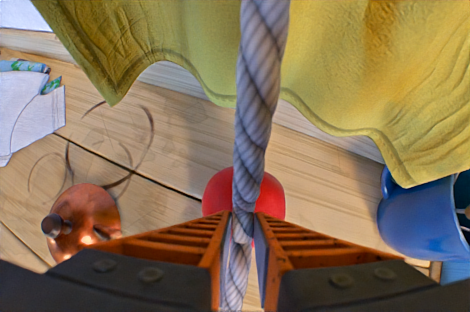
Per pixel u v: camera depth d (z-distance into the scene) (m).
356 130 0.112
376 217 0.185
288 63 0.100
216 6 0.063
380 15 0.051
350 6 0.058
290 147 0.210
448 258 0.104
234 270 0.091
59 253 0.131
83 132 0.199
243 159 0.069
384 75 0.066
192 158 0.198
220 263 0.055
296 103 0.123
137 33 0.105
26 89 0.198
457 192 0.144
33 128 0.190
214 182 0.131
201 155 0.200
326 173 0.201
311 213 0.185
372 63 0.065
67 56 0.221
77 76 0.231
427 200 0.118
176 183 0.187
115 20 0.089
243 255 0.095
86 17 0.073
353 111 0.092
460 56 0.052
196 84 0.200
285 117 0.201
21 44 0.223
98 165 0.187
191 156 0.198
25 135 0.185
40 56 0.246
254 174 0.072
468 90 0.056
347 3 0.058
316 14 0.071
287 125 0.212
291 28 0.079
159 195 0.181
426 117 0.079
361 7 0.055
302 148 0.210
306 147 0.211
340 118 0.102
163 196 0.181
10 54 0.249
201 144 0.204
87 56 0.084
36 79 0.205
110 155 0.192
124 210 0.173
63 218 0.139
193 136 0.207
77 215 0.142
